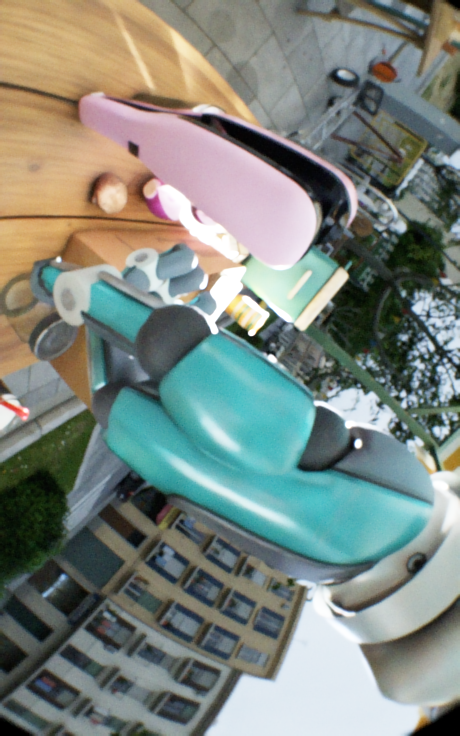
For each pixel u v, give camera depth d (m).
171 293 0.087
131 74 0.160
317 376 9.374
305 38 0.874
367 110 1.690
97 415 0.050
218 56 0.780
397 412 1.472
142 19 0.102
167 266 0.074
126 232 0.348
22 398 1.638
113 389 0.051
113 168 0.254
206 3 0.437
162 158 0.134
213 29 0.603
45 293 0.051
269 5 0.534
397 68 1.866
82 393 0.371
